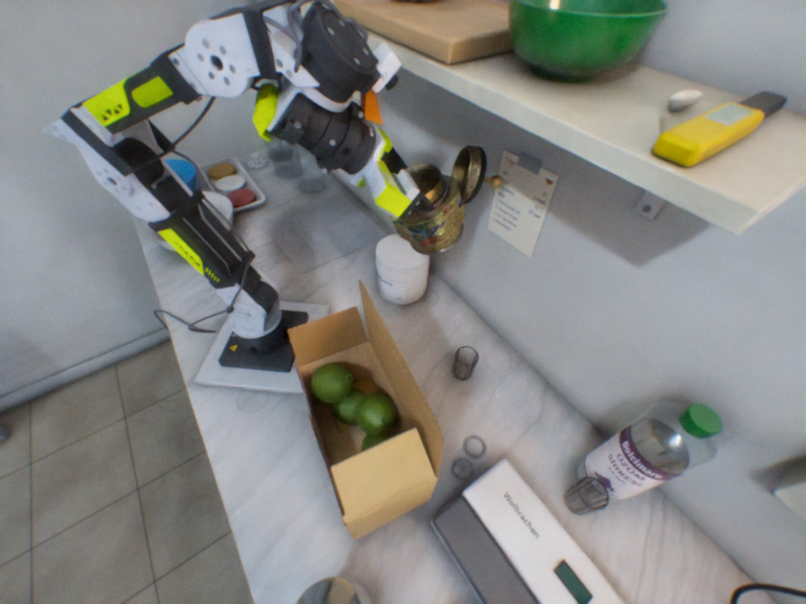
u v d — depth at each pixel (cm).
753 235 34.1
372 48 42.3
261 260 91.2
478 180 48.8
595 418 63.2
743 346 38.8
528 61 31.2
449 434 62.9
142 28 102.4
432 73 35.8
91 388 159.3
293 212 104.6
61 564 118.2
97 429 147.4
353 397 57.6
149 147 45.5
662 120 27.1
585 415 65.1
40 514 127.4
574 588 44.2
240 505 55.2
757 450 42.3
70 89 102.1
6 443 143.2
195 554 120.5
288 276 87.6
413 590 48.8
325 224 101.0
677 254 40.5
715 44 30.8
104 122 37.2
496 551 46.9
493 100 31.0
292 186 113.8
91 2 94.0
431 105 64.2
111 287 145.1
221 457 59.8
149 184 46.3
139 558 119.5
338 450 59.6
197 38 29.1
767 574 48.1
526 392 68.3
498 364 72.3
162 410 153.1
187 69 31.7
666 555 51.8
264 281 62.3
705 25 30.8
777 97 26.8
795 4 26.4
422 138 70.5
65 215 120.7
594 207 46.4
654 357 48.4
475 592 47.0
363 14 41.8
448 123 62.5
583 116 27.4
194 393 67.2
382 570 50.2
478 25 36.4
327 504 55.5
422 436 43.8
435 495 56.5
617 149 24.3
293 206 106.8
